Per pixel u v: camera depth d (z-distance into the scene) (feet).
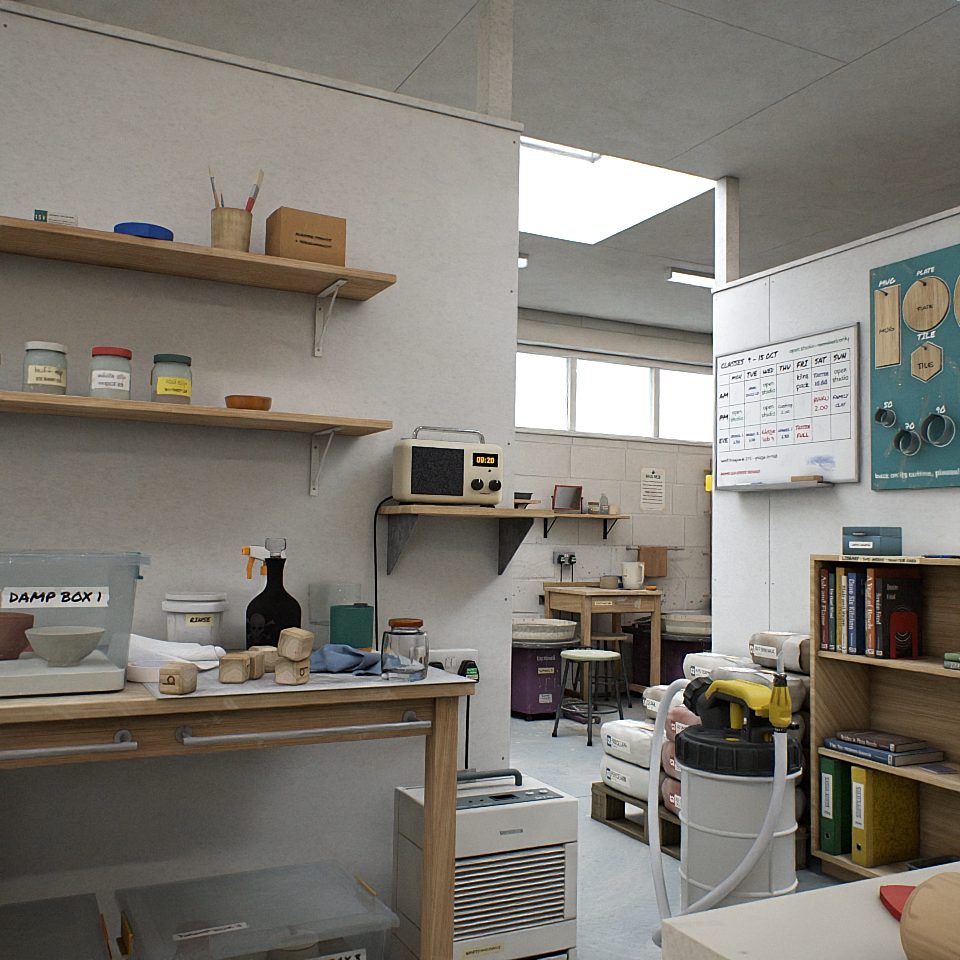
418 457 7.220
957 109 11.150
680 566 22.726
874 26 9.402
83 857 6.412
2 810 6.213
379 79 10.699
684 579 22.773
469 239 7.944
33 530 6.376
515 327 8.097
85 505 6.527
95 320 6.615
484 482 7.465
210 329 6.961
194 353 6.902
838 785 10.046
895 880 1.829
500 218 8.085
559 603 20.229
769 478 12.202
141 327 6.748
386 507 7.274
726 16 9.277
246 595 6.981
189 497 6.836
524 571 20.843
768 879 6.784
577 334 21.759
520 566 20.804
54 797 6.352
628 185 15.639
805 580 11.636
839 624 10.144
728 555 12.868
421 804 6.577
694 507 22.999
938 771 9.142
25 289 6.428
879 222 15.102
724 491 12.998
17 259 6.415
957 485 9.811
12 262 6.401
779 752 6.692
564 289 19.524
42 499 6.410
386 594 7.463
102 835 6.471
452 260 7.864
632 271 18.120
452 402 7.800
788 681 10.454
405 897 6.730
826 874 10.156
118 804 6.525
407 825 6.759
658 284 18.999
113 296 6.675
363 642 6.329
